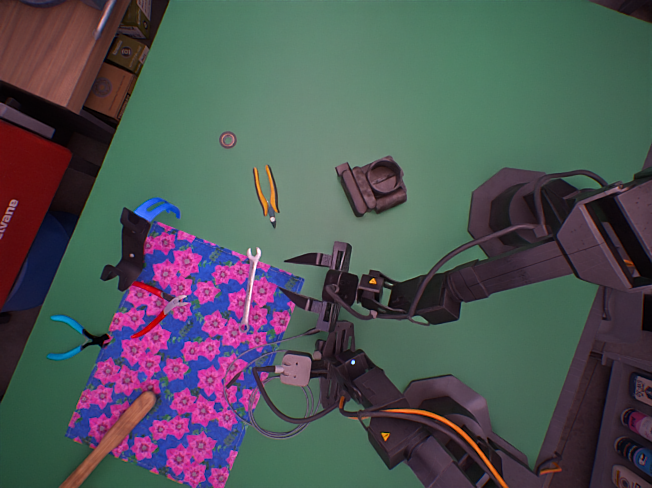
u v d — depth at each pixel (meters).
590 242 0.336
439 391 0.702
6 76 0.747
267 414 0.711
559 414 0.712
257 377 0.508
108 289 0.721
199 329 0.713
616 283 0.335
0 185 0.783
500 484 0.373
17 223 0.863
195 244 0.720
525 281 0.395
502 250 0.713
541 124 0.732
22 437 0.710
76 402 0.713
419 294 0.458
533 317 0.717
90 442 0.705
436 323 0.474
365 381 0.491
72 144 1.654
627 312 1.558
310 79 0.737
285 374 0.534
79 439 0.706
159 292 0.702
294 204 0.727
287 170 0.729
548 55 0.737
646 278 0.332
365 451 0.707
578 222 0.338
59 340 0.717
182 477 0.702
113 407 0.708
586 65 0.736
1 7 0.753
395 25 0.741
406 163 0.729
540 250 0.374
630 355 1.610
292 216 0.726
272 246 0.724
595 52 0.737
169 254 0.719
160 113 0.735
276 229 0.725
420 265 0.721
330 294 0.421
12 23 0.751
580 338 0.718
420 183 0.728
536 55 0.737
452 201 0.726
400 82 0.736
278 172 0.729
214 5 0.743
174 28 0.741
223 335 0.713
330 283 0.467
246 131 0.733
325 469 0.706
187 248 0.720
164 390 0.709
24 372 0.715
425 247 0.723
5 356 1.617
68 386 0.714
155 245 0.720
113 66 1.068
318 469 0.706
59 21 0.751
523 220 0.642
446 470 0.391
